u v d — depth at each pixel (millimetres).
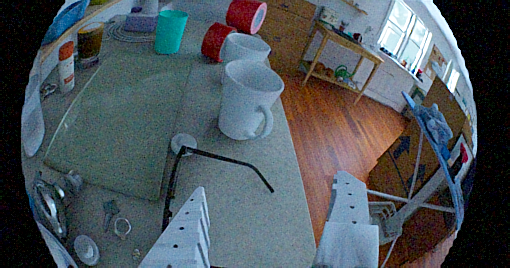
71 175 193
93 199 215
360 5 2319
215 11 1209
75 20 357
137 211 232
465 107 3134
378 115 3065
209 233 246
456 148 894
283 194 321
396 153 1637
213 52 494
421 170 1308
